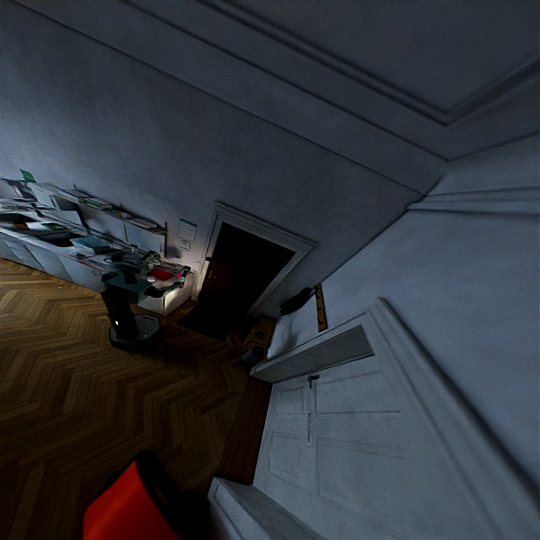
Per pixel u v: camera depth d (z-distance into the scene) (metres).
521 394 0.388
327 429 1.095
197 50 0.918
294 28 0.587
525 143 0.626
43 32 1.063
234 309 2.808
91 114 1.316
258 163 1.295
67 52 1.102
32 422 1.236
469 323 0.550
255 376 2.098
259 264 2.007
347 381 1.202
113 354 1.780
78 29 1.014
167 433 1.442
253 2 0.561
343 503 0.800
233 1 0.586
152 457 1.287
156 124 1.267
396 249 1.126
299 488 1.021
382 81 0.635
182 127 1.244
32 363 1.496
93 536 0.739
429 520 0.568
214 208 1.633
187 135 1.272
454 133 0.736
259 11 0.581
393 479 0.700
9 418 1.214
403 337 0.664
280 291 2.248
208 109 1.143
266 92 0.991
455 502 0.369
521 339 0.437
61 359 1.592
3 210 2.058
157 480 1.155
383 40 0.506
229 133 1.207
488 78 0.486
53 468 1.116
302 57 0.676
